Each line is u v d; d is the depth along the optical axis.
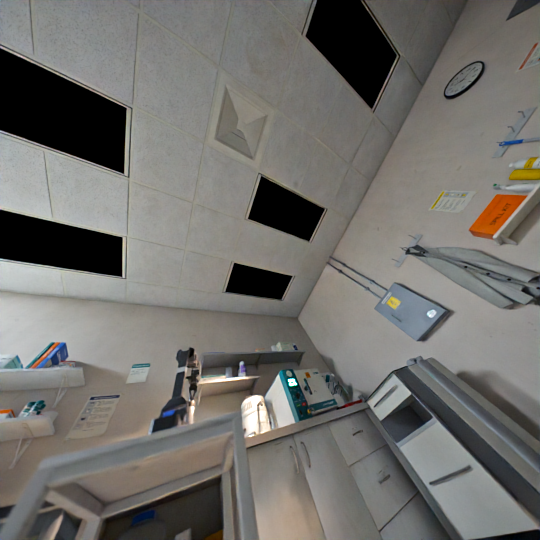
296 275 2.783
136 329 1.818
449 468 0.779
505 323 1.109
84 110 1.231
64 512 0.489
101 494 0.464
